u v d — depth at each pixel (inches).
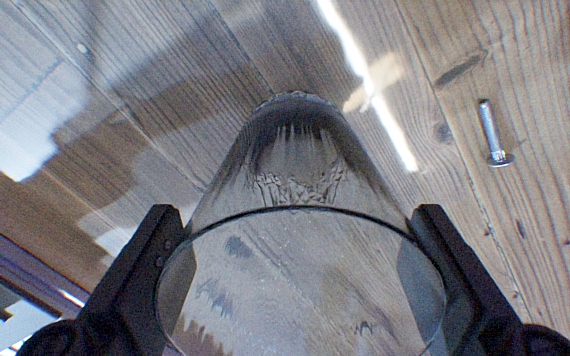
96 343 2.55
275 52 6.26
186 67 6.44
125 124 7.12
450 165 7.56
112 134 7.25
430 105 6.79
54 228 8.79
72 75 6.55
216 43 6.19
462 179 7.77
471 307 2.51
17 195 8.21
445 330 2.93
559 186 7.84
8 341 9.30
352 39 6.11
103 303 2.53
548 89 6.57
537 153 7.36
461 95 6.67
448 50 6.20
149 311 3.04
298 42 6.16
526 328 2.38
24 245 9.16
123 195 8.16
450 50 6.20
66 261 9.49
